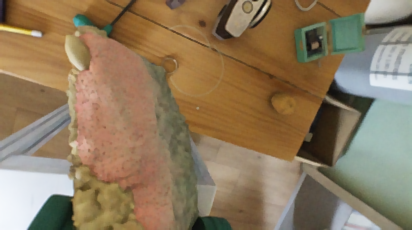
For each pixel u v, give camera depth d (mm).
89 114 50
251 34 395
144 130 54
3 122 1001
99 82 50
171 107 73
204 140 1258
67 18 325
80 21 313
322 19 420
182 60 379
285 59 423
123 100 52
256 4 303
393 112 1065
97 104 51
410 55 748
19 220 348
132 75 58
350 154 1197
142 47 358
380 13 953
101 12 333
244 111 431
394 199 954
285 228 1591
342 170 1210
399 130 1018
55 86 344
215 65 394
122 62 56
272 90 434
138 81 59
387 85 836
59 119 569
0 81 958
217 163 1318
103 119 51
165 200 54
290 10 400
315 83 453
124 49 60
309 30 415
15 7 307
